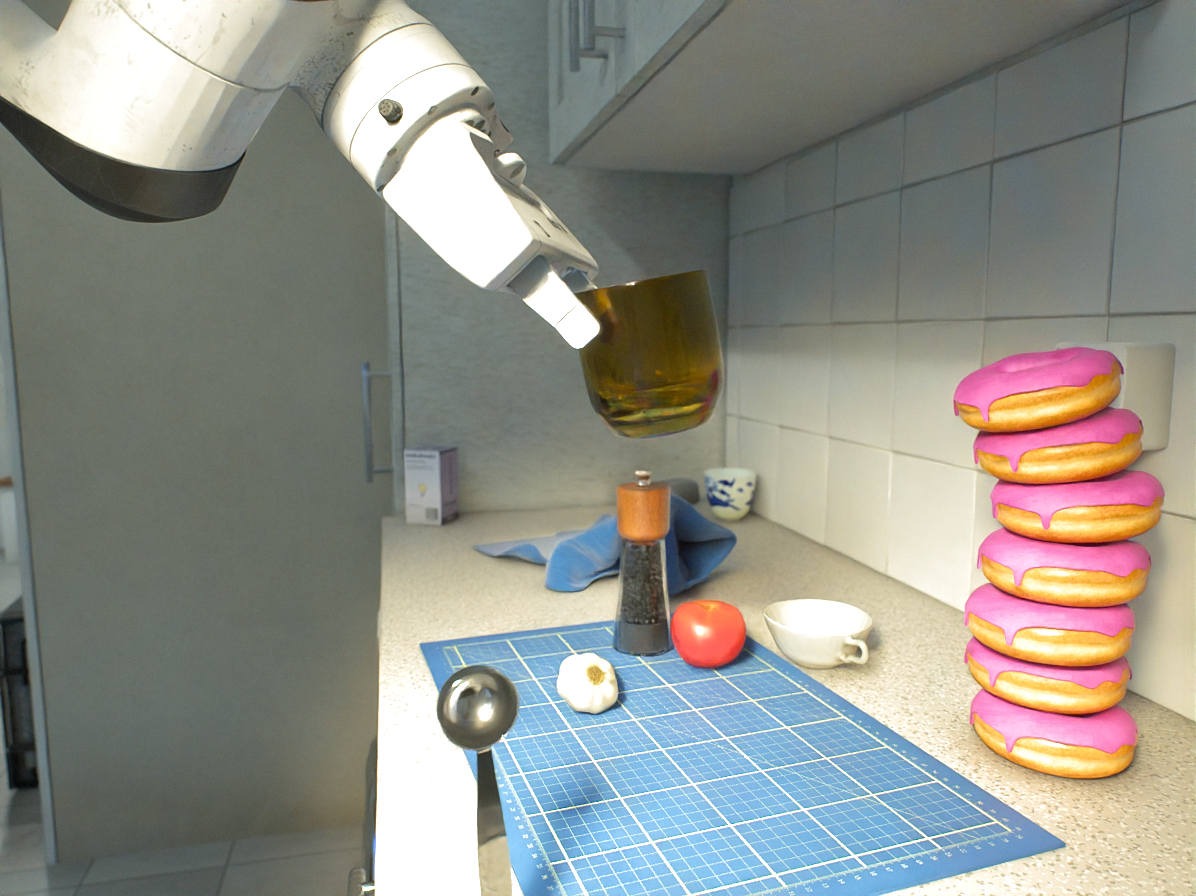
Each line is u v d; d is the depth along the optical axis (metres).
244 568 1.979
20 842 2.044
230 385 1.924
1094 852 0.482
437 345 1.386
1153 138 0.661
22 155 1.776
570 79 1.204
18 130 0.419
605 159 1.279
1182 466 0.646
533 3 1.357
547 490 1.458
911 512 0.984
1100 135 0.710
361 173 0.485
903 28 0.739
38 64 0.412
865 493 1.078
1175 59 0.640
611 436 1.473
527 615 0.896
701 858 0.473
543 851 0.480
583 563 0.998
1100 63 0.707
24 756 2.254
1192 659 0.643
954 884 0.454
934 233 0.926
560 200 1.404
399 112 0.450
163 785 1.994
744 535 1.254
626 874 0.459
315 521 2.004
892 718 0.652
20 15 0.427
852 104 0.980
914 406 0.972
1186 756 0.592
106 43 0.391
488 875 0.384
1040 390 0.536
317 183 1.917
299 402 1.964
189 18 0.381
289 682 2.034
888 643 0.811
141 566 1.926
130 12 0.382
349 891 0.600
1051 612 0.547
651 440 1.491
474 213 0.394
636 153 1.238
